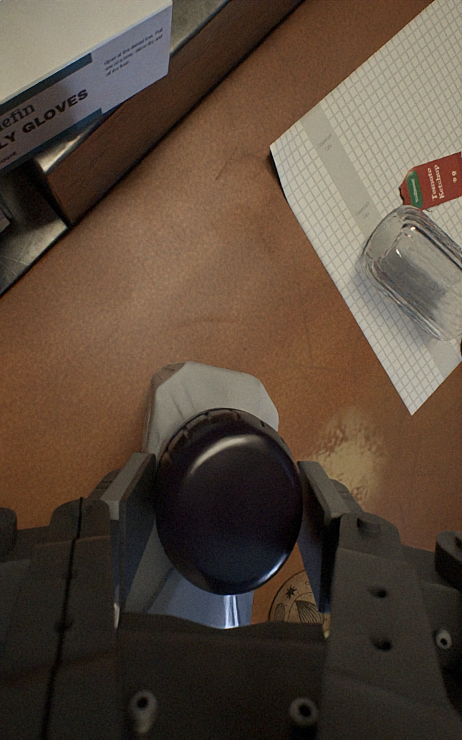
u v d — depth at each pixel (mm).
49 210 313
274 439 103
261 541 100
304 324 360
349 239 367
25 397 312
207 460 97
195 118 336
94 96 220
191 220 337
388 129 373
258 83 346
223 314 344
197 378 139
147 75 235
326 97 360
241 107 344
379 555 70
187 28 249
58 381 317
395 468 383
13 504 312
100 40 191
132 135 283
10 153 216
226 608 132
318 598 91
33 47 185
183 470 96
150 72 234
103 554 58
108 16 192
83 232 319
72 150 238
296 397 360
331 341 366
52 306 315
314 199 359
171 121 320
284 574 361
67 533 73
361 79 367
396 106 375
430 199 381
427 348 387
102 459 325
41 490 316
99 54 196
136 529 101
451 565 71
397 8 373
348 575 55
